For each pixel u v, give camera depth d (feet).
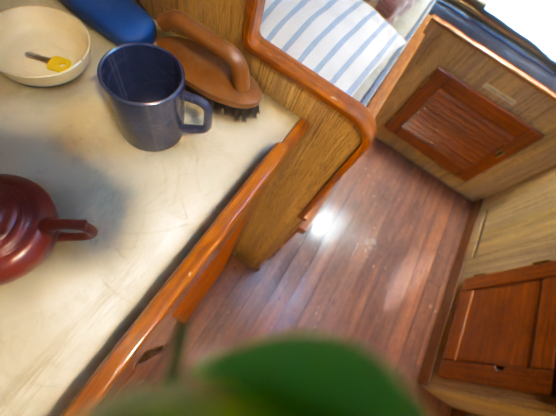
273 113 1.411
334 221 4.500
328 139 1.452
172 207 1.133
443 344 3.896
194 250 0.980
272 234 2.719
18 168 1.061
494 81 3.715
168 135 1.132
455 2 3.466
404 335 4.080
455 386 3.361
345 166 1.506
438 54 3.820
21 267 0.821
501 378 2.896
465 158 4.671
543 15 3.576
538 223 3.715
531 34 3.346
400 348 4.000
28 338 0.887
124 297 0.984
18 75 1.068
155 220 1.100
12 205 0.811
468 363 3.322
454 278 4.450
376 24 1.919
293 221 2.306
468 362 3.330
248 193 1.099
